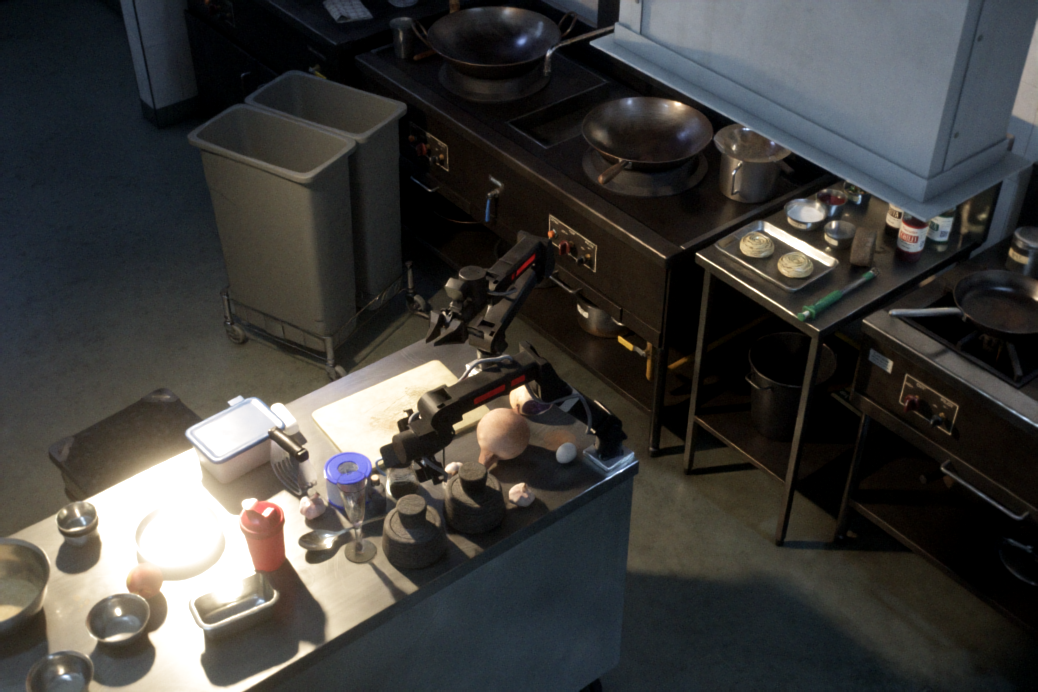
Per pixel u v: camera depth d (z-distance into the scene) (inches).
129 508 115.17
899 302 139.95
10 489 166.85
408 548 108.12
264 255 174.22
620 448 118.55
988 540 148.43
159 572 106.68
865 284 141.56
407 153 186.81
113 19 272.61
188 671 101.66
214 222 213.83
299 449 112.89
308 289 173.35
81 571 109.58
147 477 118.13
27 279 201.87
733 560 157.11
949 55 55.23
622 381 171.25
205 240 209.84
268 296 179.07
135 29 226.08
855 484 152.21
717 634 148.56
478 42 184.49
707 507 163.88
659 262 148.87
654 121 166.36
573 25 176.54
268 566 108.83
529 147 167.32
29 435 174.63
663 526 161.43
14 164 228.12
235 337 188.36
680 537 160.01
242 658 102.60
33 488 166.97
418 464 108.83
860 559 157.14
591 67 189.61
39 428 175.68
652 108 166.52
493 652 121.54
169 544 111.35
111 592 107.81
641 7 69.23
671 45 68.69
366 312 195.06
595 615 130.39
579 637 130.65
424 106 176.24
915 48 56.46
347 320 181.46
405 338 190.24
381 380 128.38
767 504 164.24
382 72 182.28
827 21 59.71
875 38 57.95
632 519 162.36
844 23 58.98
